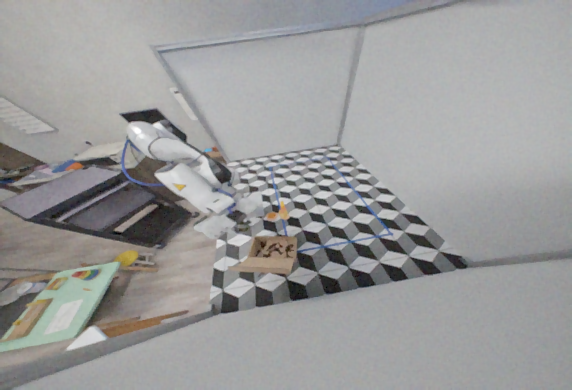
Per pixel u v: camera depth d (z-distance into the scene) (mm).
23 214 979
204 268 1587
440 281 460
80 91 1378
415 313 211
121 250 1845
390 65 820
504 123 493
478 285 312
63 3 991
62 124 1578
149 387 142
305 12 1189
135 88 1422
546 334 111
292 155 1604
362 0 1183
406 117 817
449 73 591
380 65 880
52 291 1146
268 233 944
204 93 1072
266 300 690
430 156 753
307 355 147
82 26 1079
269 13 1164
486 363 94
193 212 2043
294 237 836
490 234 612
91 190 1135
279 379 117
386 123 959
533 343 104
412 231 862
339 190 1157
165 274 1581
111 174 1249
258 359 158
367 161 1267
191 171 377
